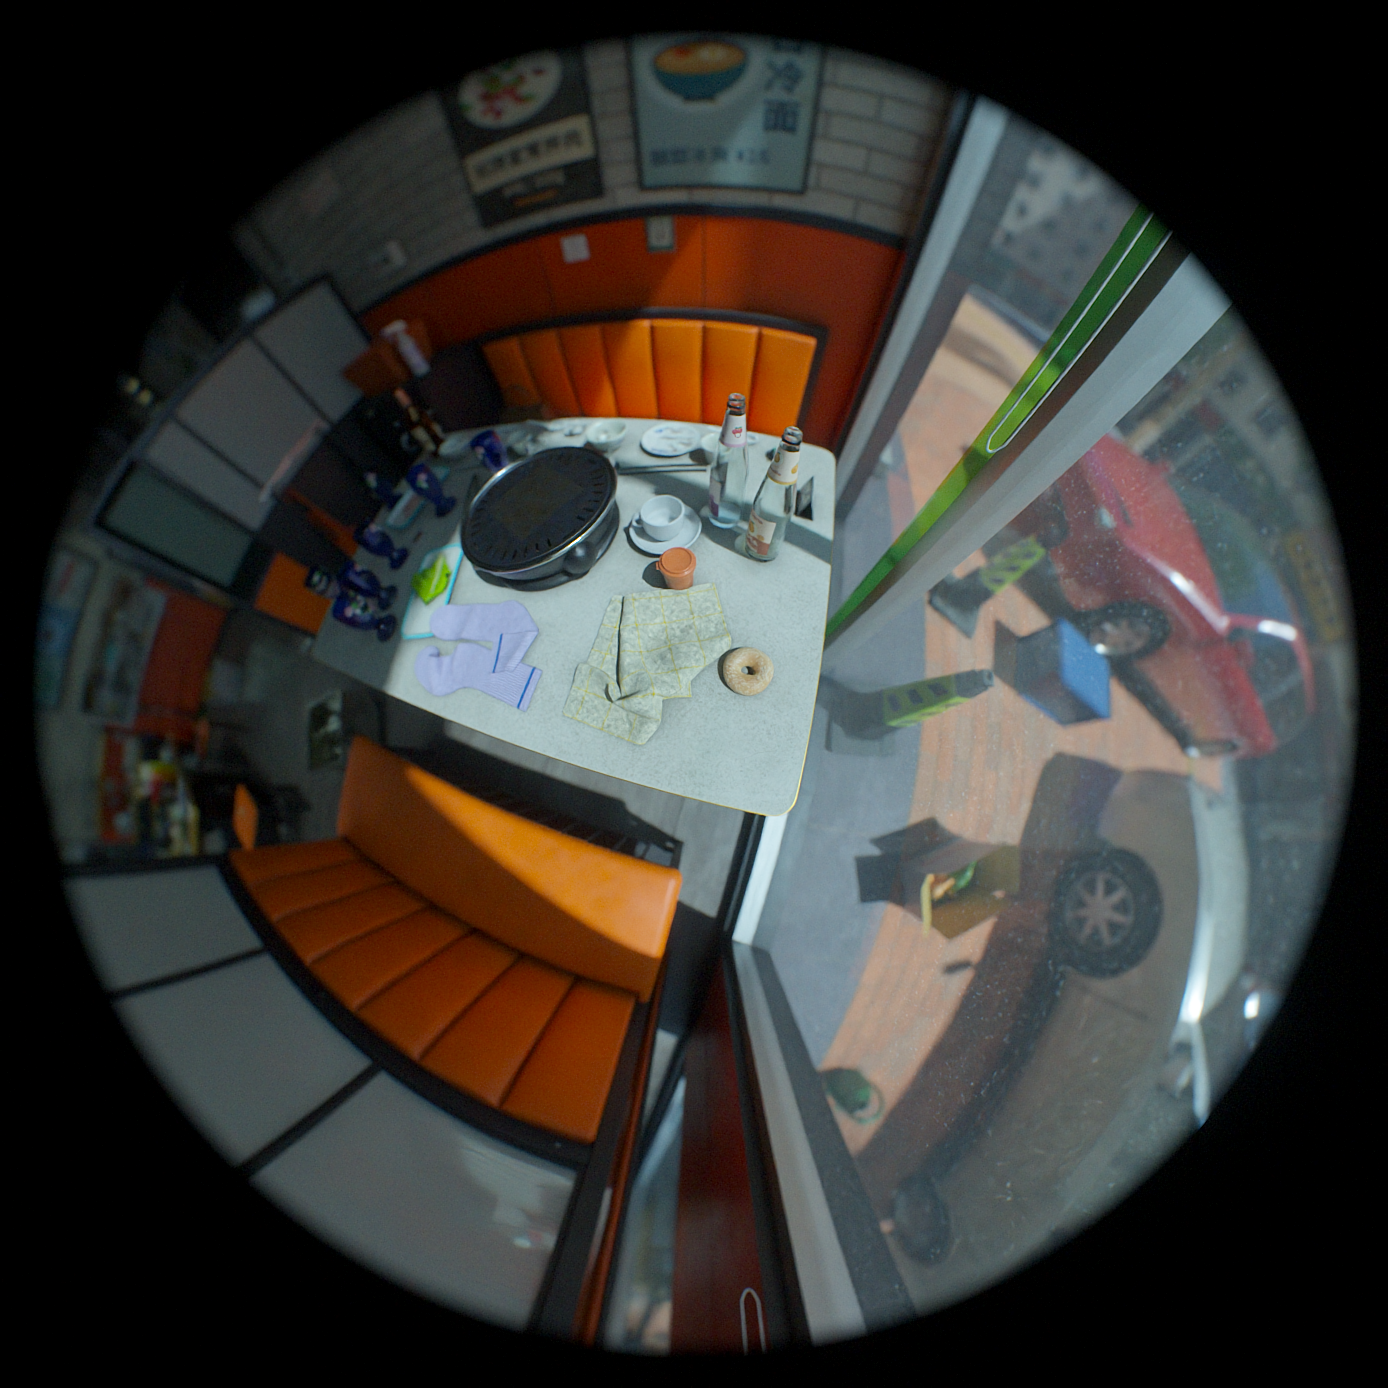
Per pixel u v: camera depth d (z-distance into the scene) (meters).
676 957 1.066
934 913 0.963
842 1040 0.931
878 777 1.218
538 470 0.533
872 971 1.019
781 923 1.094
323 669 1.368
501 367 0.832
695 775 0.508
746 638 0.557
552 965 0.694
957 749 1.233
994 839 1.127
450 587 0.576
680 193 0.269
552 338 0.734
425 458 0.730
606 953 0.679
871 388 0.713
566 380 0.926
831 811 1.193
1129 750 1.171
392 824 0.748
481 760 1.248
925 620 1.378
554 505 0.506
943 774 1.211
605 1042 0.469
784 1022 0.607
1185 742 1.034
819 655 0.549
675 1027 0.979
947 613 1.352
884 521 1.511
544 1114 0.247
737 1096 0.363
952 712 1.272
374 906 0.549
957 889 1.054
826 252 0.383
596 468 0.529
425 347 0.644
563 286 0.569
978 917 0.817
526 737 0.523
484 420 1.032
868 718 1.087
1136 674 1.081
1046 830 1.111
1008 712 1.265
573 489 0.514
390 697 1.317
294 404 0.418
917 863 1.066
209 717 1.301
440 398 0.762
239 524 0.406
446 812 0.767
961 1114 0.654
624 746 0.519
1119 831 0.761
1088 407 0.109
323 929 0.364
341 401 0.607
